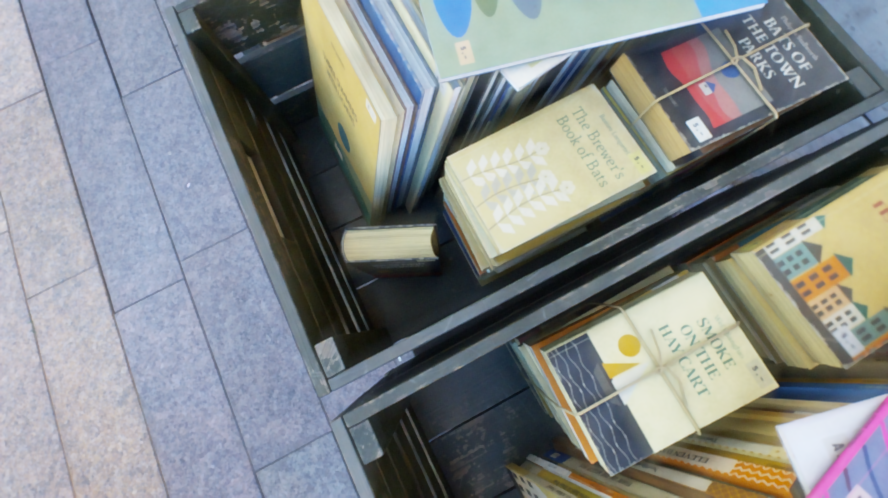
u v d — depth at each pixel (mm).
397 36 344
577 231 498
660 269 371
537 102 438
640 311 311
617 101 362
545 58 298
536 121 345
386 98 328
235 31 428
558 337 344
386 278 562
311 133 622
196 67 364
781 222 323
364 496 269
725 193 476
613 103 365
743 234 367
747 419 342
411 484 358
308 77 543
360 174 478
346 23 348
